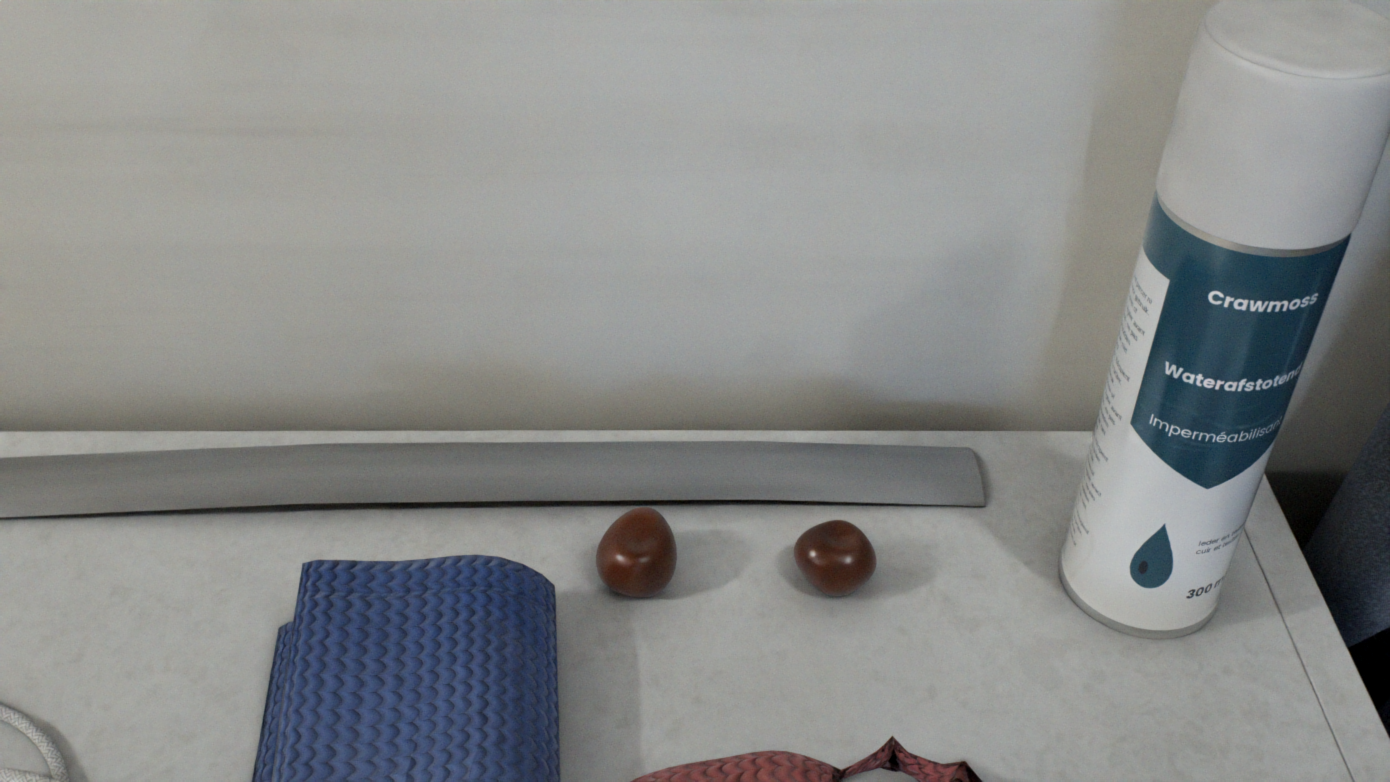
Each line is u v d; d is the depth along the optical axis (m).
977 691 0.465
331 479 0.527
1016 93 0.489
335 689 0.424
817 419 0.587
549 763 0.420
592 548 0.513
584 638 0.480
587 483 0.528
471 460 0.536
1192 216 0.386
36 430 0.586
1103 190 0.515
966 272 0.538
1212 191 0.378
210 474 0.530
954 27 0.472
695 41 0.474
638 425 0.588
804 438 0.562
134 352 0.560
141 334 0.554
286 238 0.525
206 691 0.462
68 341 0.556
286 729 0.414
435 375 0.569
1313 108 0.352
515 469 0.533
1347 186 0.369
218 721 0.453
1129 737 0.452
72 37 0.472
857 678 0.468
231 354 0.561
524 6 0.466
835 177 0.510
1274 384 0.413
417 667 0.432
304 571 0.457
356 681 0.427
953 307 0.549
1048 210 0.520
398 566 0.462
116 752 0.444
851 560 0.483
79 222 0.520
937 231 0.526
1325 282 0.393
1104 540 0.469
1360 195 0.375
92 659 0.472
